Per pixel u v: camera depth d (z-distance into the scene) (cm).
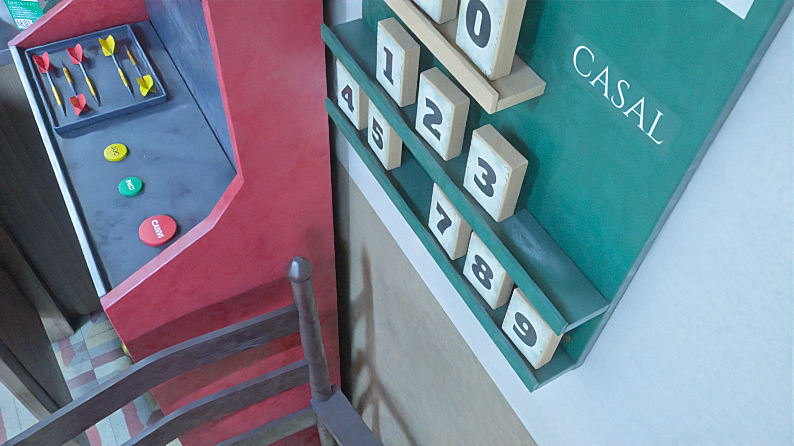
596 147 42.6
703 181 37.5
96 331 192.8
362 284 109.4
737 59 31.4
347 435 110.8
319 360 105.1
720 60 32.2
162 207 99.2
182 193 101.0
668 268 42.7
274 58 71.9
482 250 54.9
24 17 131.7
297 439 152.7
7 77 134.3
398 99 58.9
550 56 43.3
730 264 38.0
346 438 110.5
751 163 34.3
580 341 53.1
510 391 72.2
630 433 54.0
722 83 32.6
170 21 105.8
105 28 124.2
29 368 128.7
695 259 40.3
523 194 52.5
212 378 113.5
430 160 54.7
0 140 143.2
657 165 38.5
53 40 121.0
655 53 35.6
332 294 114.1
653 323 46.1
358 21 66.9
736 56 31.4
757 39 30.2
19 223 161.0
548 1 41.5
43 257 172.4
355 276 111.4
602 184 43.4
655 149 38.1
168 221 96.7
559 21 41.3
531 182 50.8
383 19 63.0
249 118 76.2
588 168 44.1
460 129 53.3
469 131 56.3
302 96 77.9
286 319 95.9
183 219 98.0
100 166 103.6
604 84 39.8
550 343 51.2
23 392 121.2
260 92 74.3
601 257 46.5
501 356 70.8
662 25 34.5
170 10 101.8
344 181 97.1
